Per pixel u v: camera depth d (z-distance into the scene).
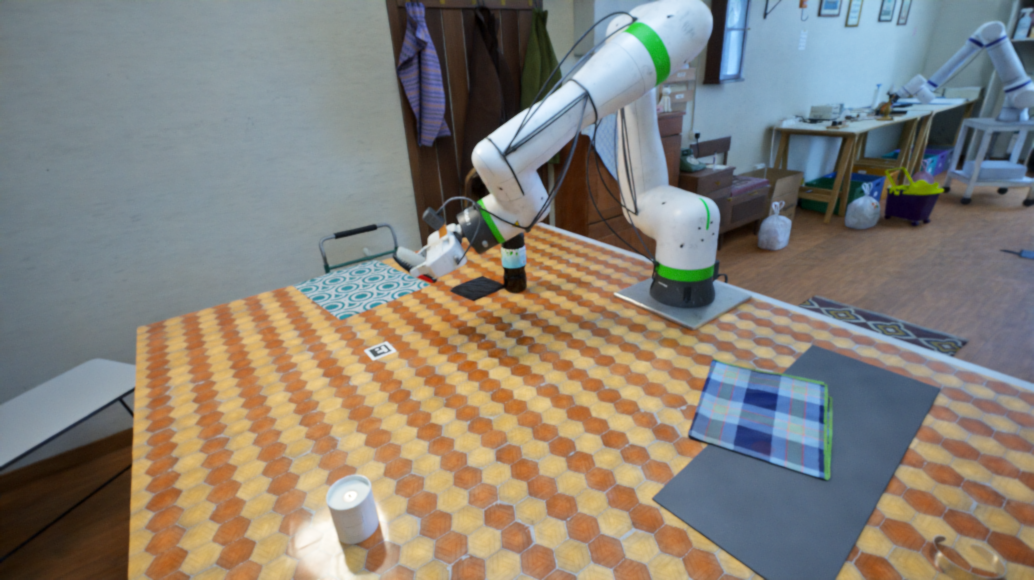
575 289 1.279
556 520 0.631
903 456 0.694
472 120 2.341
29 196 1.592
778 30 3.809
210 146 1.843
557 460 0.727
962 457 0.687
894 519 0.603
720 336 1.022
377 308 1.244
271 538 0.631
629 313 1.139
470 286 1.327
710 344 0.996
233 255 2.002
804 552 0.567
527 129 0.876
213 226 1.928
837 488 0.647
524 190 0.933
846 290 2.875
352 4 1.983
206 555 0.614
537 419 0.814
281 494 0.698
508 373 0.943
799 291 2.899
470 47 2.328
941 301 2.685
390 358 1.019
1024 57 5.138
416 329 1.129
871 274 3.057
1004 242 3.409
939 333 2.378
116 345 1.857
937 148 5.546
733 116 3.799
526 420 0.814
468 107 2.334
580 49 2.660
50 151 1.589
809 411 0.782
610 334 1.056
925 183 3.819
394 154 2.277
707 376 0.887
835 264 3.231
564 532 0.614
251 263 2.052
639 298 1.184
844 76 4.687
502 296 1.266
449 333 1.102
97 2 1.550
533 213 0.987
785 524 0.602
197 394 0.940
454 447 0.765
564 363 0.963
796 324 1.049
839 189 3.895
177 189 1.822
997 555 0.554
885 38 4.965
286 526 0.647
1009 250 3.258
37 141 1.565
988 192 4.545
